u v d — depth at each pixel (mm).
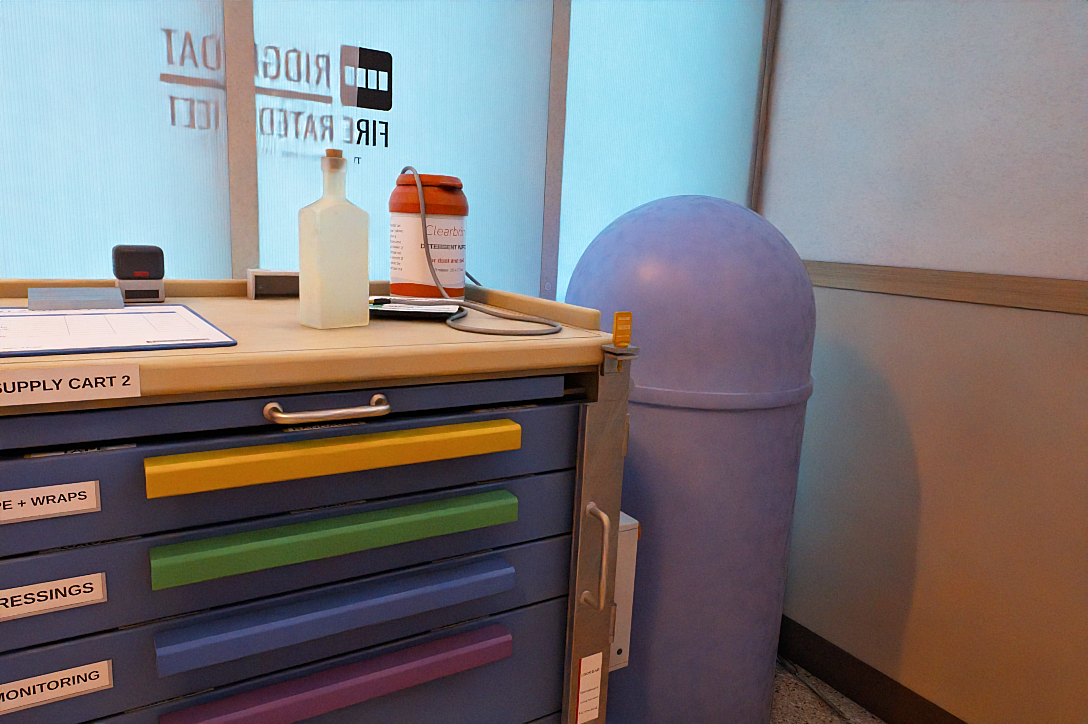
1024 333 1250
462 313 920
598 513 811
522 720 850
